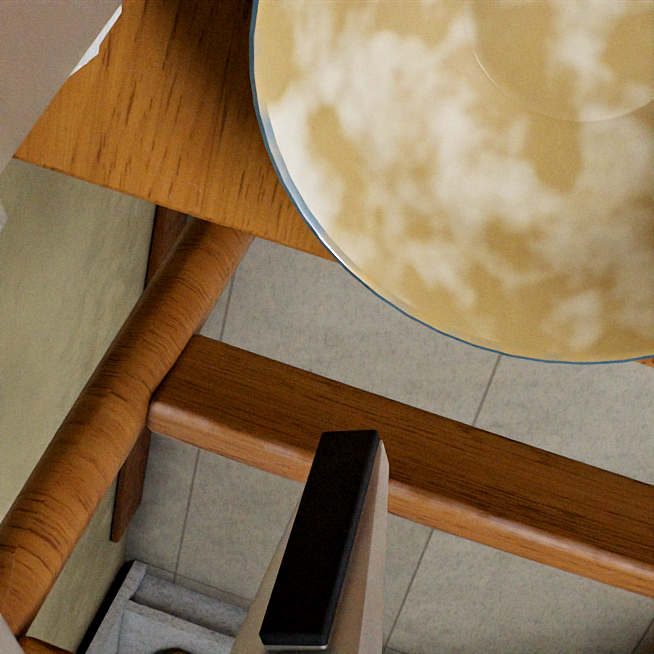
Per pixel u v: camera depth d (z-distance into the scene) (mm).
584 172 320
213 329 1355
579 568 497
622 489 528
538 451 537
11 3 60
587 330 300
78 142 375
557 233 320
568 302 306
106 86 361
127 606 1541
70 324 1026
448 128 321
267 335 1340
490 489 510
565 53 312
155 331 534
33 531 445
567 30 309
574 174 321
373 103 312
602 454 1310
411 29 310
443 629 1529
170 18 343
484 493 507
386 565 1490
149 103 361
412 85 316
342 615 121
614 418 1280
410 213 313
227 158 364
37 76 62
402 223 311
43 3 64
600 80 314
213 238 587
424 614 1522
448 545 1444
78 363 1090
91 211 982
